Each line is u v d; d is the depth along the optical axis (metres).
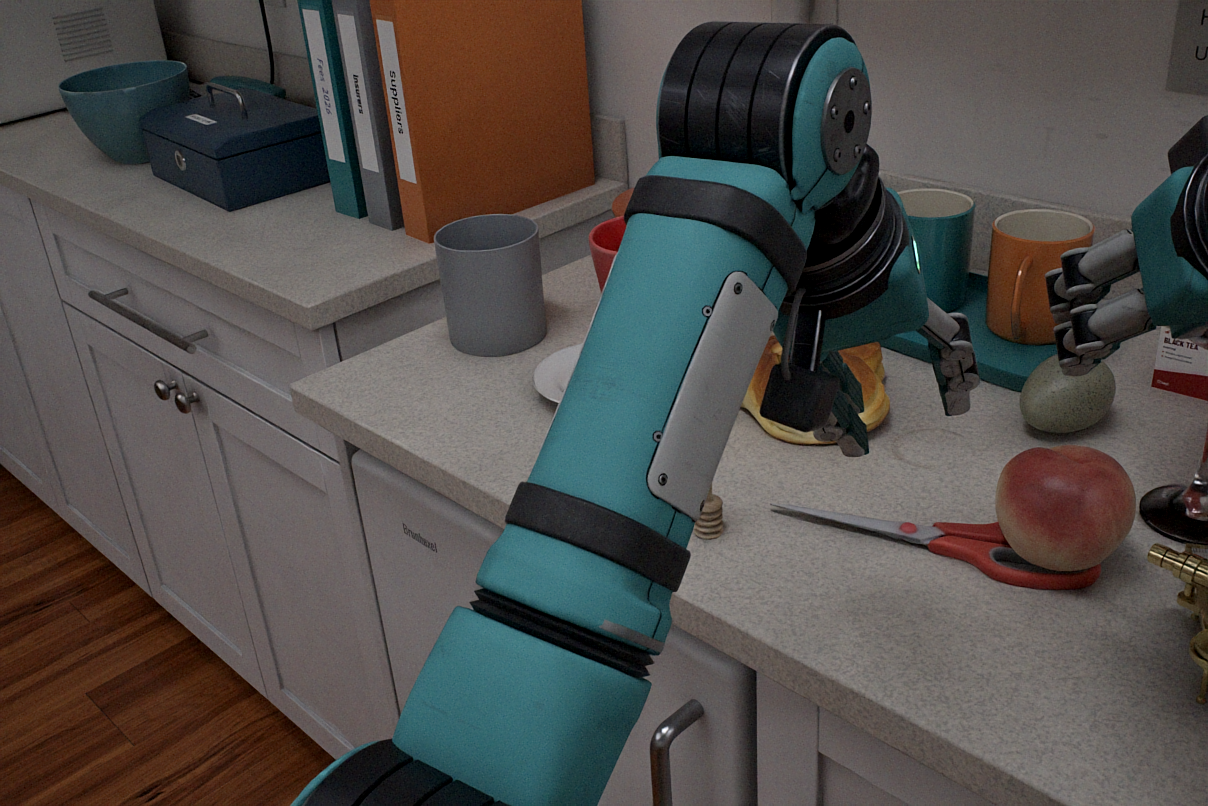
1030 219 1.048
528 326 1.094
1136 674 0.672
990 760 0.625
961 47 1.125
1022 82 1.094
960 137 1.161
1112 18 1.015
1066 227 1.037
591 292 1.212
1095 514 0.701
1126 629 0.706
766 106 0.418
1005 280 1.013
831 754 0.740
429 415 1.006
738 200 0.412
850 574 0.772
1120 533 0.711
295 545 1.571
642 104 1.454
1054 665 0.683
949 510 0.827
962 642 0.707
